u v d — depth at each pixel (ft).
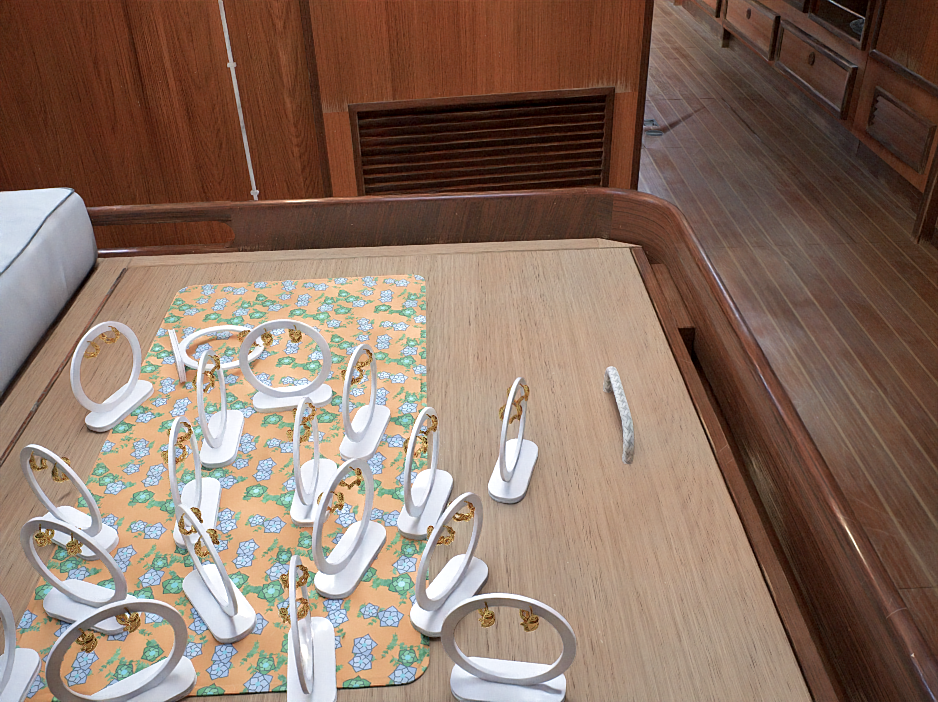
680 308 3.255
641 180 8.108
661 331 3.119
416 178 6.151
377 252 3.713
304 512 2.339
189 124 6.131
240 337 3.060
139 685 1.864
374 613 2.072
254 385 2.745
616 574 2.164
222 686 1.908
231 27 5.753
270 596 2.123
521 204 3.674
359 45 5.534
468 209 3.679
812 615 2.219
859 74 8.020
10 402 2.854
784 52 9.722
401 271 3.560
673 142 8.955
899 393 5.200
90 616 1.688
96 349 2.610
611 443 2.596
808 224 7.221
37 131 6.116
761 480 2.504
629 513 2.345
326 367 2.747
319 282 3.484
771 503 2.427
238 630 2.011
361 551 2.214
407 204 3.656
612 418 2.699
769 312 6.037
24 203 3.296
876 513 4.353
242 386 2.885
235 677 1.927
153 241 6.659
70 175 6.320
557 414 2.724
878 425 4.948
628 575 2.160
